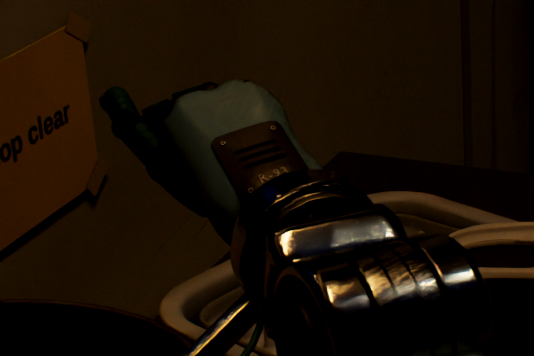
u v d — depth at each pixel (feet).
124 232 4.288
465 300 1.737
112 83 4.132
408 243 1.808
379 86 5.937
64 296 4.040
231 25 4.731
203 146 2.090
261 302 1.948
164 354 2.088
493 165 7.460
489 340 1.746
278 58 5.070
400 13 6.050
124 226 4.284
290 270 1.767
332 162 5.128
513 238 2.278
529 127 7.975
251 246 1.936
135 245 4.353
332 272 1.725
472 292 1.744
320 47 5.374
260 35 4.925
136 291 4.390
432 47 6.443
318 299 1.700
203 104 2.138
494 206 4.683
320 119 5.450
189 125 2.115
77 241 4.067
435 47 6.477
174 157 2.137
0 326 2.208
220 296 3.872
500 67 7.373
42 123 3.824
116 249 4.259
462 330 1.730
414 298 1.719
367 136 5.884
